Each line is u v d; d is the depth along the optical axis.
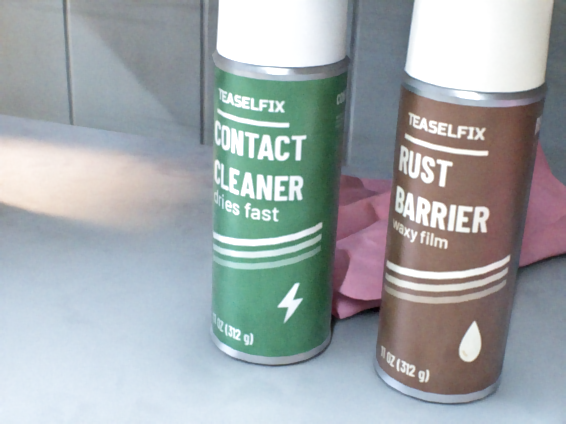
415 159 0.404
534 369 0.474
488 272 0.415
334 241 0.462
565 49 0.703
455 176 0.396
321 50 0.408
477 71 0.378
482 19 0.371
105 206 0.649
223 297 0.463
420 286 0.422
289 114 0.413
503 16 0.370
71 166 0.720
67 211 0.638
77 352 0.471
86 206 0.648
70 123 0.870
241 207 0.436
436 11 0.380
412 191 0.410
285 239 0.438
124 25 0.814
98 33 0.825
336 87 0.421
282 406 0.435
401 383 0.446
